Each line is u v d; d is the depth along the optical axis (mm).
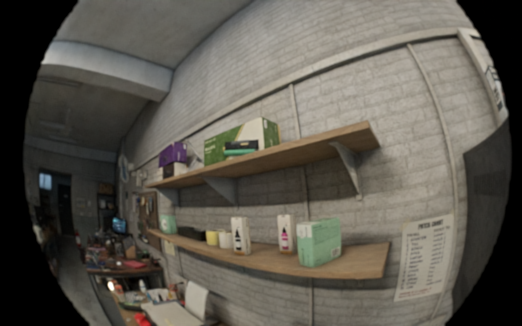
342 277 345
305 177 714
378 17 561
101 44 1050
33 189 1418
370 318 437
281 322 662
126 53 1338
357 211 578
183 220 1247
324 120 699
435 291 303
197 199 1150
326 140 435
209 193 1075
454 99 377
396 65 527
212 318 891
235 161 597
